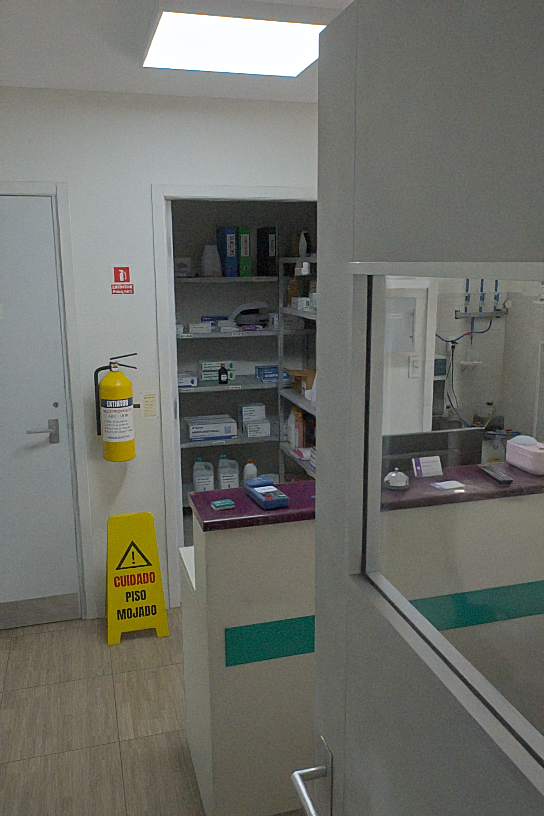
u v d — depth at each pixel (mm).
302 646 2036
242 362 5085
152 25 2067
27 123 2953
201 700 2154
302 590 2002
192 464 5141
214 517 1871
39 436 3234
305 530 1965
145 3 1988
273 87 2963
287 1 1982
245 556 1930
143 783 2378
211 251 4485
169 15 1966
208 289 4907
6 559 3309
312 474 4131
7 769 2449
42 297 3113
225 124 3175
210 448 5153
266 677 2029
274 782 2112
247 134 3211
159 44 2227
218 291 4930
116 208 3121
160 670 3034
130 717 2723
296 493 2058
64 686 2926
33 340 3140
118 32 2236
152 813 2248
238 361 5075
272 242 4569
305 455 4332
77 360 3199
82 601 3456
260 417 4937
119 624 3247
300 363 5210
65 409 3241
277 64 2466
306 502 1981
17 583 3347
